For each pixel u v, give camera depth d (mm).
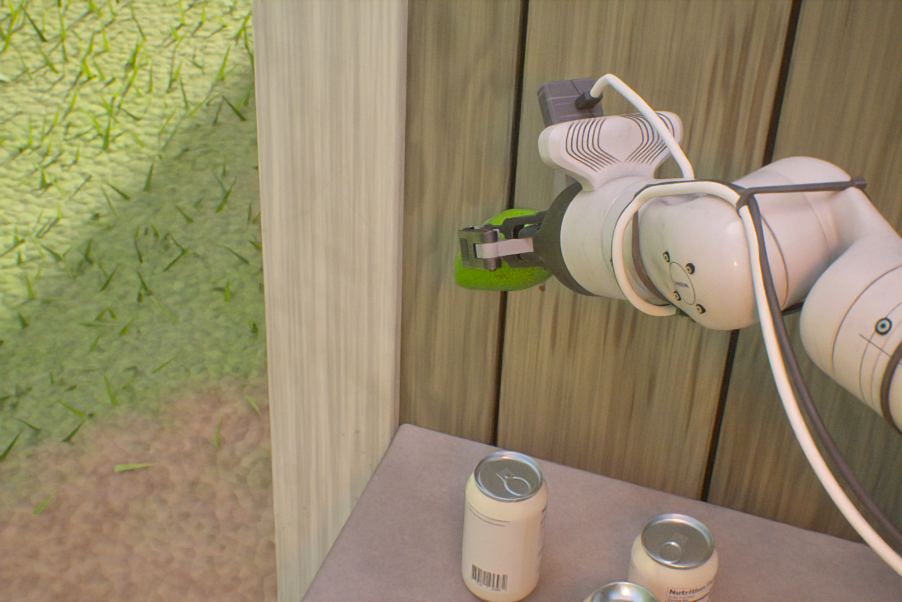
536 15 1191
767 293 740
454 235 1339
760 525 1346
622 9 1164
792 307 804
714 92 1176
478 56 1230
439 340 1413
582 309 1337
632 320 1325
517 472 1218
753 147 1192
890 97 1130
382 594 1270
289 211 1360
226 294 2468
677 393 1353
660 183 826
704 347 1315
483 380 1423
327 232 1359
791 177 775
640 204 838
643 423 1386
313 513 1577
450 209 1325
